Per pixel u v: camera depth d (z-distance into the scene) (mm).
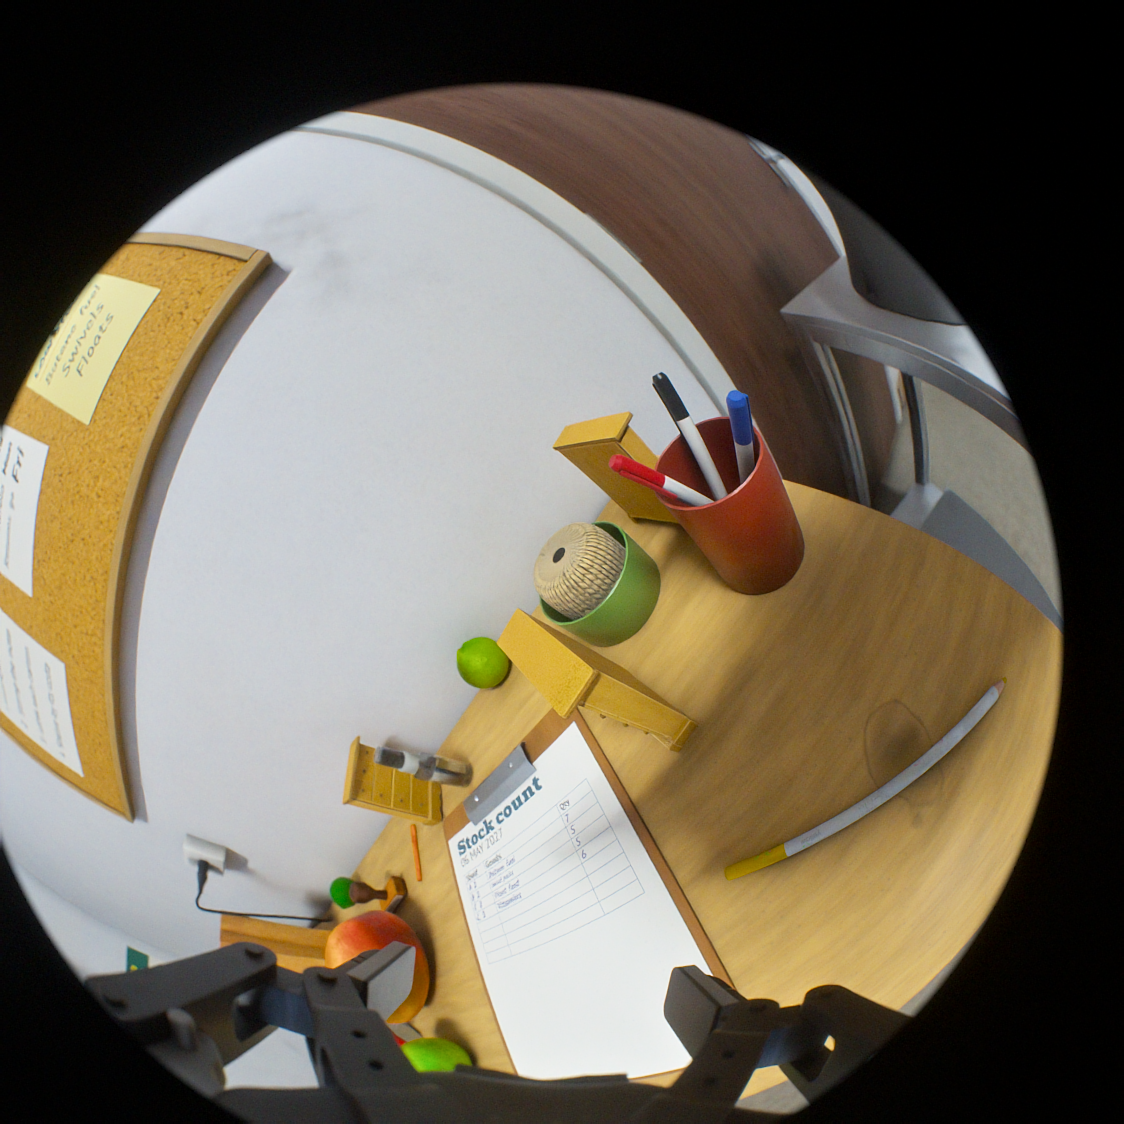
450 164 122
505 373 288
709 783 188
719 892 150
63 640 186
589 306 269
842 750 130
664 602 270
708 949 132
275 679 351
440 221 177
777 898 122
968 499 353
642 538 314
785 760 156
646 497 260
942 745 75
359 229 158
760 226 206
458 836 349
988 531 225
